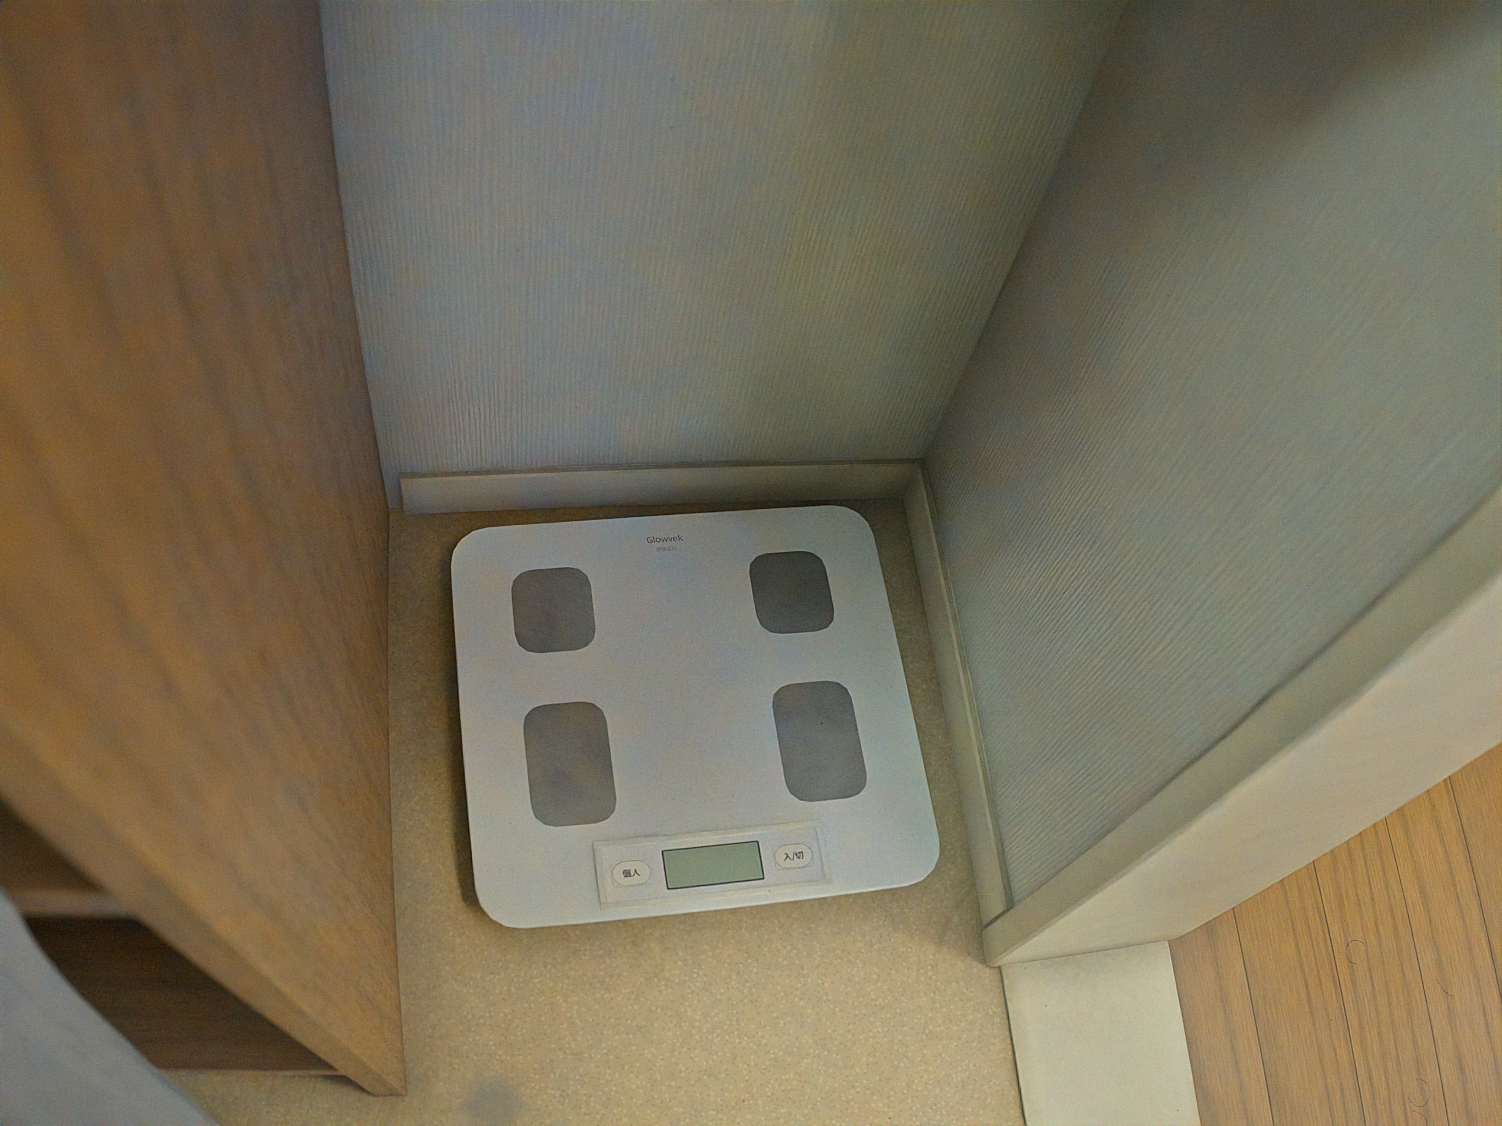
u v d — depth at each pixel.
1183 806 0.549
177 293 0.296
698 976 0.774
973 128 0.632
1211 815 0.532
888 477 0.923
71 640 0.216
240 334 0.377
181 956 0.632
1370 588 0.423
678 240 0.686
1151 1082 0.778
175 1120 0.410
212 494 0.340
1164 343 0.564
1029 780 0.751
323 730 0.533
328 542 0.575
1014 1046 0.779
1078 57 0.591
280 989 0.393
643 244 0.685
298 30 0.449
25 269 0.188
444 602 0.860
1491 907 0.874
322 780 0.520
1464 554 0.359
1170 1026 0.798
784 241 0.697
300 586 0.491
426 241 0.656
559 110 0.588
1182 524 0.560
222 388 0.353
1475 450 0.361
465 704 0.802
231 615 0.362
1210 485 0.533
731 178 0.648
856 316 0.765
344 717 0.603
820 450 0.894
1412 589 0.386
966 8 0.558
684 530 0.882
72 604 0.218
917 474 0.914
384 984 0.667
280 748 0.429
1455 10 0.336
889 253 0.716
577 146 0.612
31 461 0.196
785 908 0.802
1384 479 0.411
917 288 0.748
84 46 0.205
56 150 0.198
